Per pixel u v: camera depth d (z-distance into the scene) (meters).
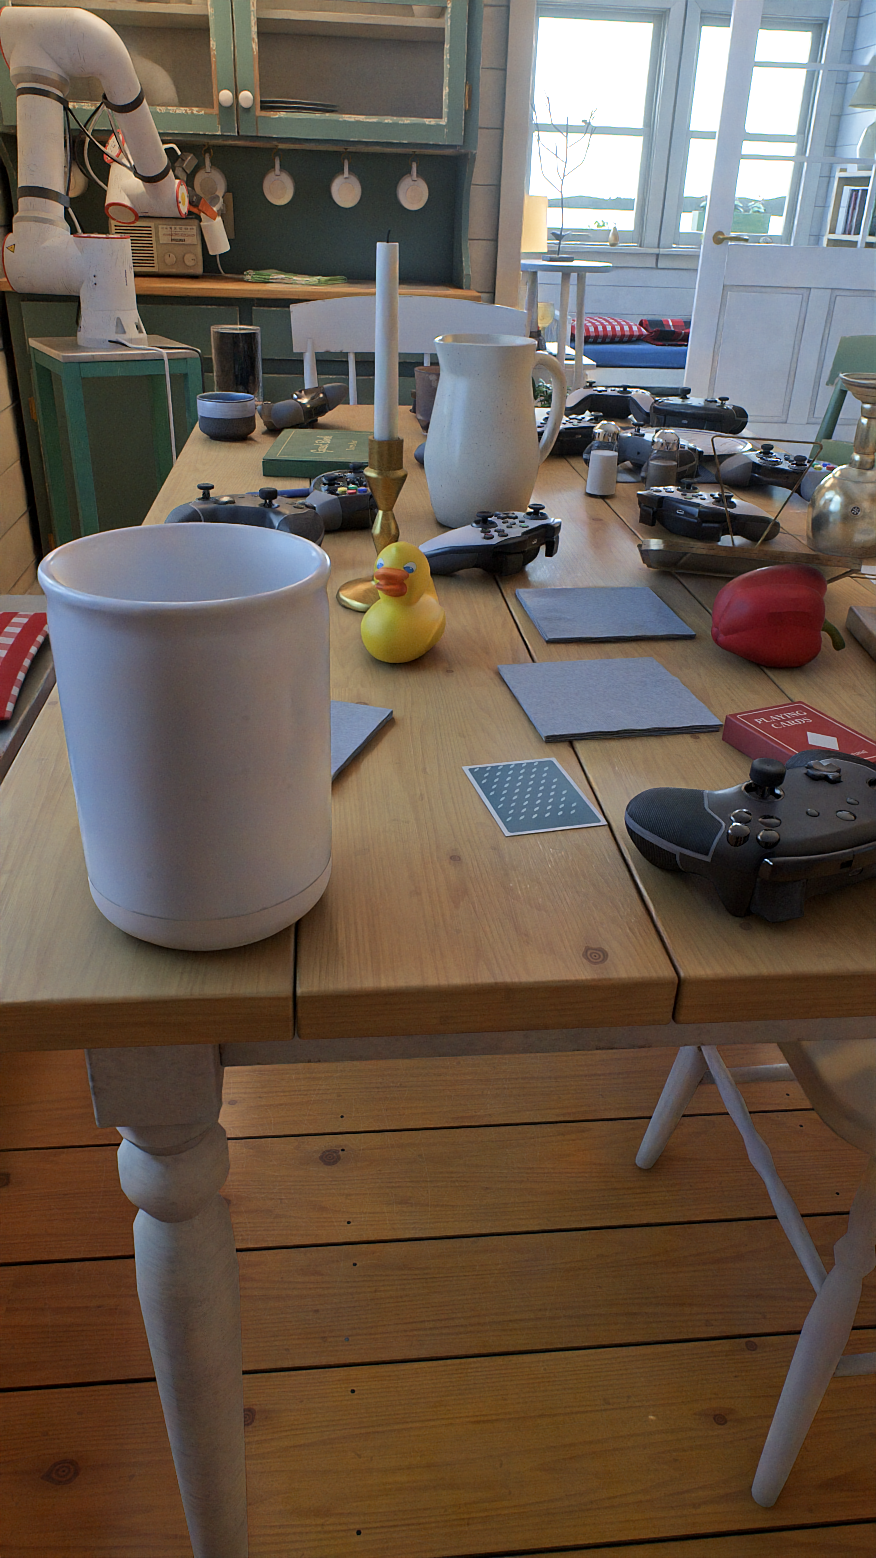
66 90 2.258
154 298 2.804
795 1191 1.361
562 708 0.762
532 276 3.673
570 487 1.386
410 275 3.192
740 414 1.697
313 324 1.940
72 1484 1.025
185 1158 0.658
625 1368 1.146
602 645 0.890
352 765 0.687
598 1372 1.141
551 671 0.822
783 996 0.520
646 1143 1.363
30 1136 1.398
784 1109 1.485
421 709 0.766
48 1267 1.230
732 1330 1.189
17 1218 1.286
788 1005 0.523
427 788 0.663
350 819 0.627
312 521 1.038
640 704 0.773
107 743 0.455
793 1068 0.936
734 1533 1.009
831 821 0.543
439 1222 1.301
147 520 1.180
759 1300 1.223
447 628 0.914
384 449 0.899
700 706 0.772
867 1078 0.897
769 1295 1.229
